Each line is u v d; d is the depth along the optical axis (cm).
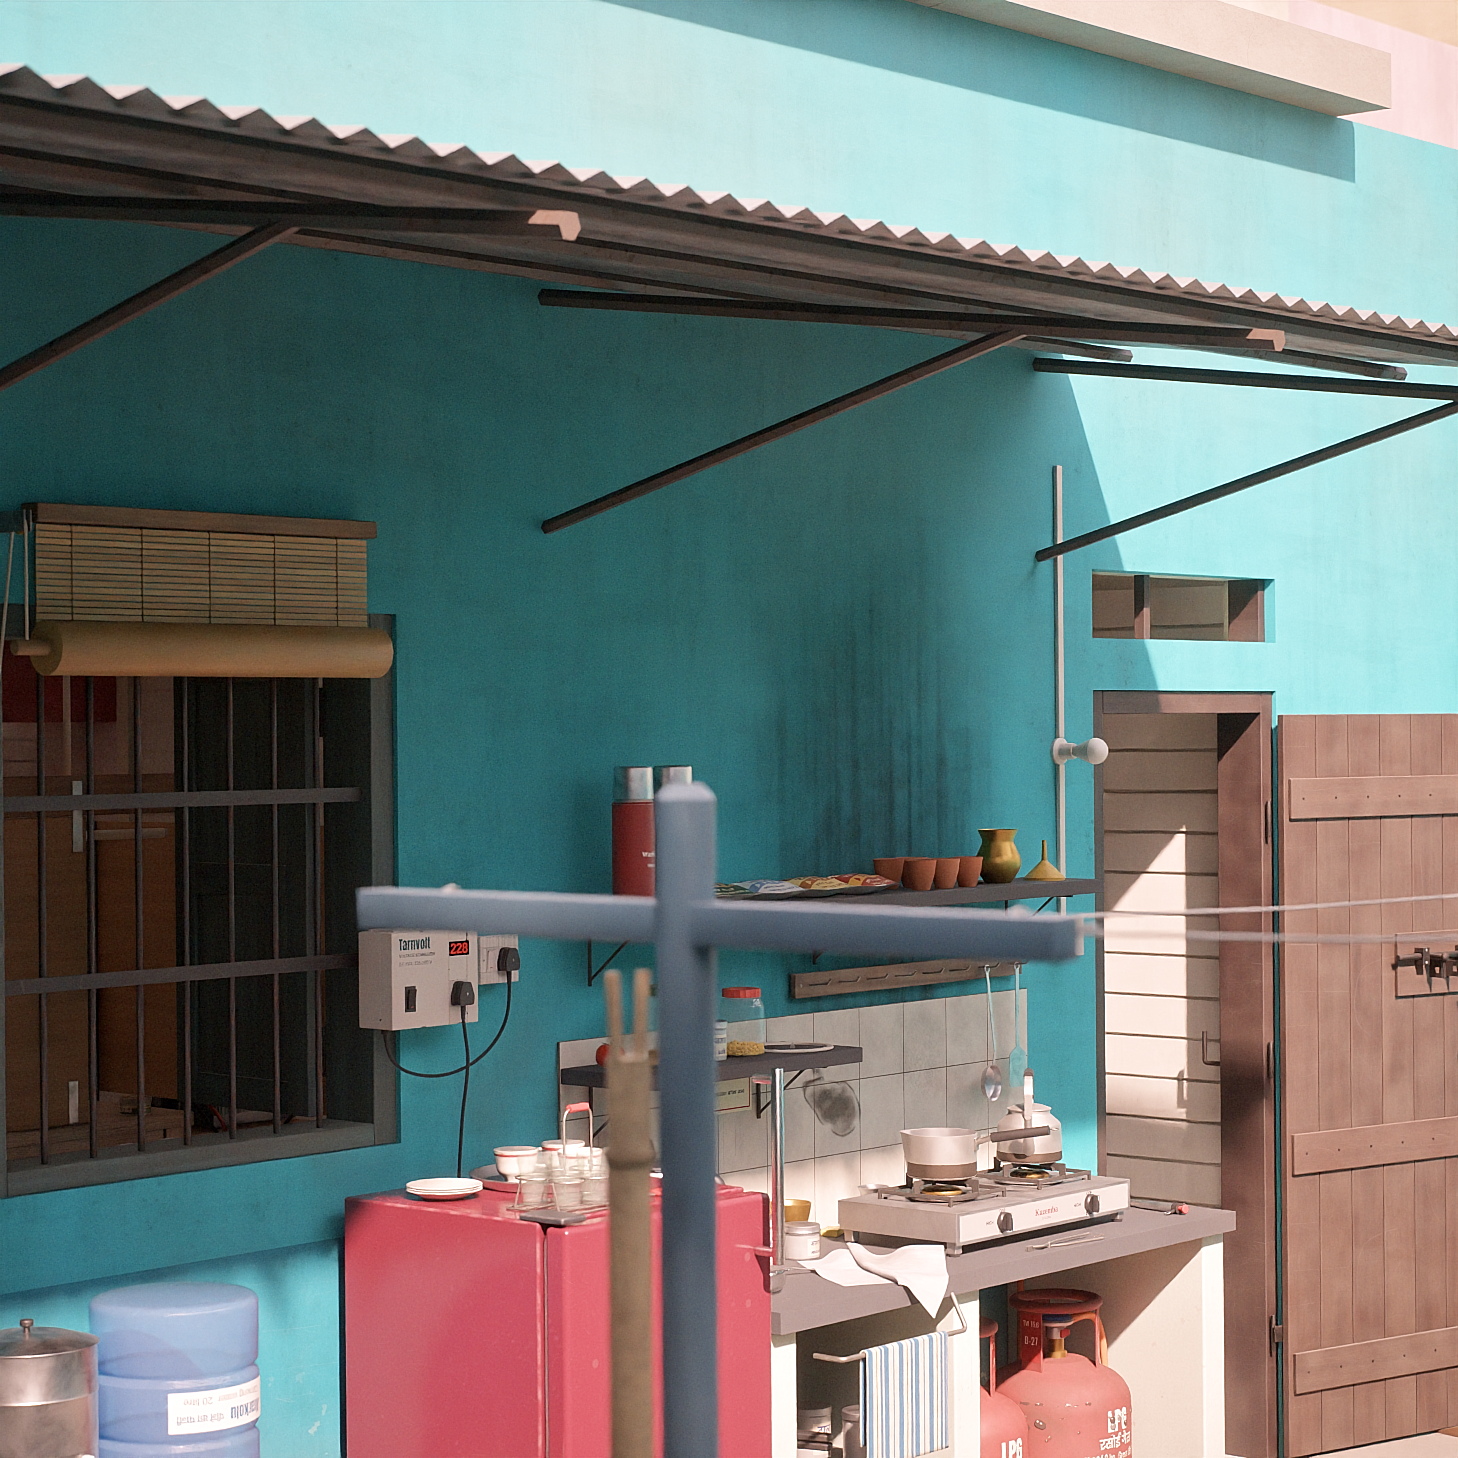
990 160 707.8
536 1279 523.8
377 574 568.5
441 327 580.8
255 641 535.2
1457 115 2435.9
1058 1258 630.1
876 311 546.7
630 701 618.2
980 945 211.1
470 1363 534.1
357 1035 571.2
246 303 546.1
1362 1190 806.4
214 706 594.2
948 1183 652.6
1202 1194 816.6
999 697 709.0
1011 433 713.0
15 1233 508.8
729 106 641.4
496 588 590.9
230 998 547.8
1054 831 724.5
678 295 599.2
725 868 638.9
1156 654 756.3
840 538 667.1
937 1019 689.8
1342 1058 802.5
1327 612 815.7
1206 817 815.1
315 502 557.6
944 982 693.1
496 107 591.7
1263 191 793.8
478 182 376.4
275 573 547.2
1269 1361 794.3
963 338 666.6
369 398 567.3
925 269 442.0
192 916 597.8
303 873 575.5
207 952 596.1
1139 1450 686.1
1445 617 862.3
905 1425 585.8
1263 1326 793.9
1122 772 831.9
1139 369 700.4
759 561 647.4
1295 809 791.8
